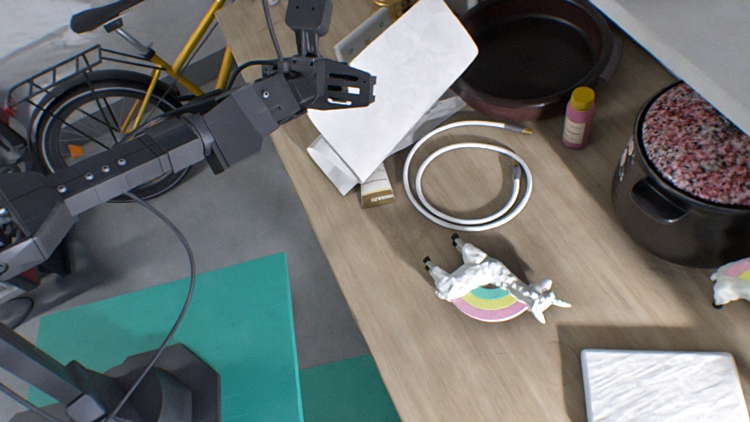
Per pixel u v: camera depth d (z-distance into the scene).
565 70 0.894
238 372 0.763
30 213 0.429
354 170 0.818
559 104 0.827
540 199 0.794
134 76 1.698
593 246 0.741
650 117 0.635
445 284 0.714
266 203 1.907
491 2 0.945
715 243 0.623
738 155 0.575
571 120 0.772
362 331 0.752
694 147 0.593
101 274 1.908
